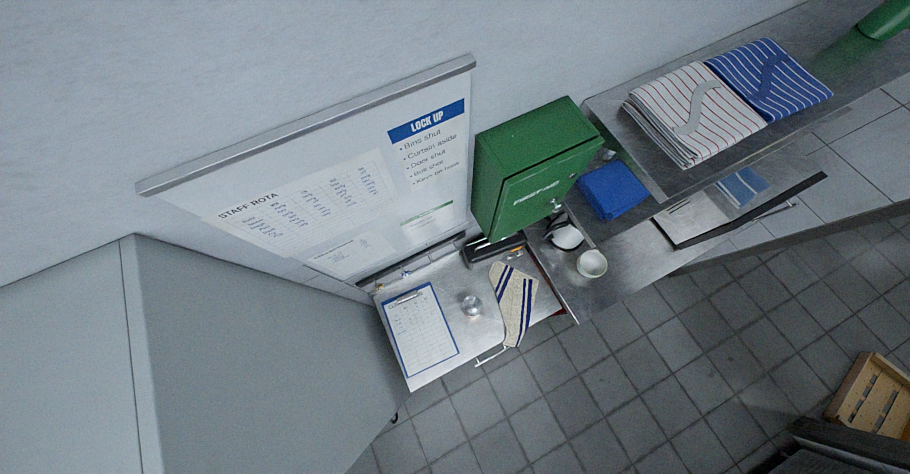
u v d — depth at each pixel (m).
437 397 1.887
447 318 1.111
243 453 0.364
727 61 0.613
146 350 0.313
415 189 0.567
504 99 0.481
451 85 0.379
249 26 0.241
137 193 0.303
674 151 0.543
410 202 0.605
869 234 2.221
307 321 0.677
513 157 0.508
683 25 0.540
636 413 1.838
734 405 1.844
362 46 0.298
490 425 1.828
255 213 0.414
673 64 0.631
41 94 0.218
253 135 0.327
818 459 1.560
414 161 0.486
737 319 2.023
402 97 0.359
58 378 0.305
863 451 1.452
